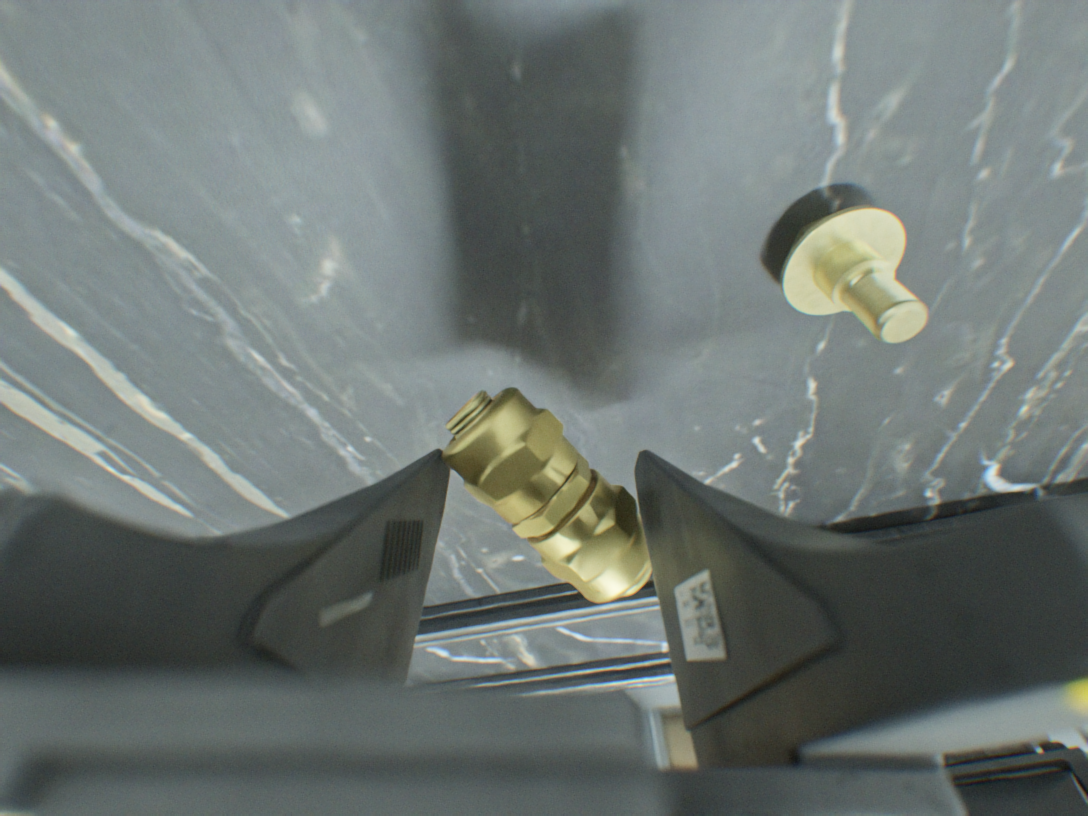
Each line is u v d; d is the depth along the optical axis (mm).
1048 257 159
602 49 117
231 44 114
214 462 217
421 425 205
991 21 115
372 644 90
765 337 178
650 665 396
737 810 60
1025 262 160
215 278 155
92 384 184
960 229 152
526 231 148
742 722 80
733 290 164
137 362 177
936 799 61
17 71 116
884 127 131
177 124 125
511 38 115
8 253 147
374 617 91
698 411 204
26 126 124
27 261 149
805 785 61
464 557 282
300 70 118
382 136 128
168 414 196
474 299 163
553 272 157
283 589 59
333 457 217
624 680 391
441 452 138
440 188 138
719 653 85
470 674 422
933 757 64
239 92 121
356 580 81
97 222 142
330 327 169
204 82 119
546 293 163
